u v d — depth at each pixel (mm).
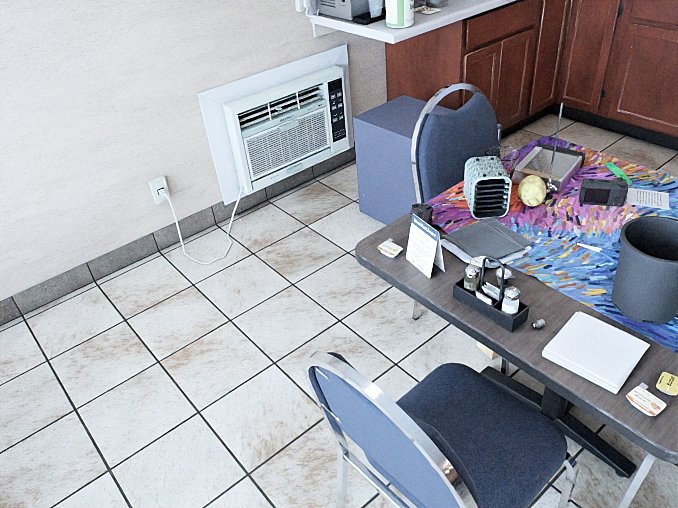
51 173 2343
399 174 2616
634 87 3235
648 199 1559
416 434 853
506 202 1516
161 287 2604
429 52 3024
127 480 1815
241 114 2726
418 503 1233
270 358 2200
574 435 1768
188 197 2826
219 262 2727
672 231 1184
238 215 3056
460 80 2954
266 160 2941
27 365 2263
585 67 3408
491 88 3137
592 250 1396
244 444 1892
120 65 2342
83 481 1824
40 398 2119
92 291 2618
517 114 3423
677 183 1613
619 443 1793
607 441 1802
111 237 2643
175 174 2724
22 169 2263
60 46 2166
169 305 2497
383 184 2740
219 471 1818
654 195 1573
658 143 3345
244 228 2951
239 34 2634
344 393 1050
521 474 1235
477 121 1967
